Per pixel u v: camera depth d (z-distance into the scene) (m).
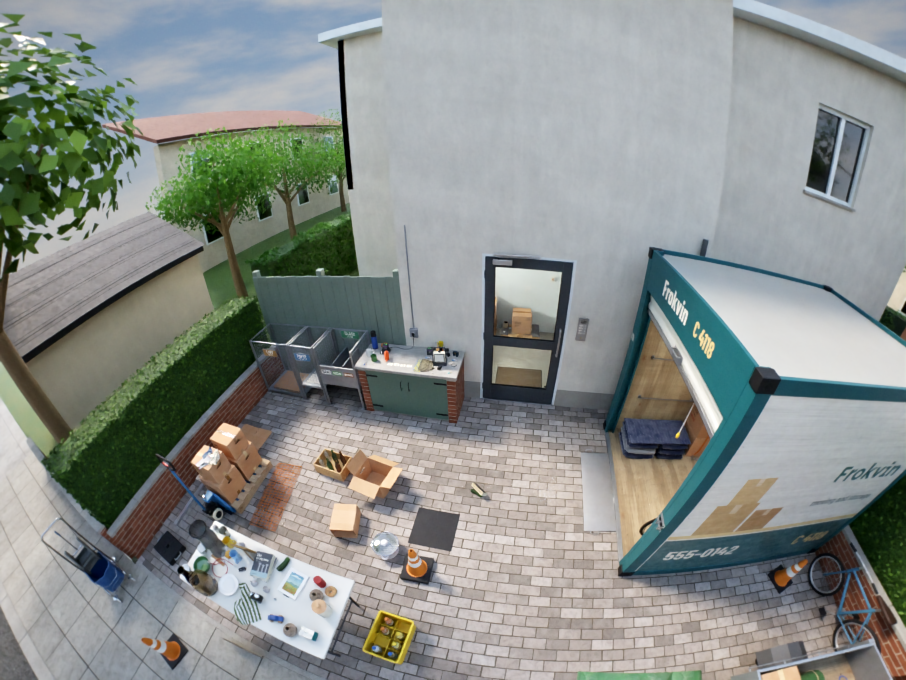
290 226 12.019
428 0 2.245
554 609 2.359
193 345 3.675
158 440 3.054
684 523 1.926
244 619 1.643
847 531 1.667
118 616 1.702
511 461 3.907
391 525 3.213
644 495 3.260
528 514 3.276
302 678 1.756
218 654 1.754
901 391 0.927
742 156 2.881
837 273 3.070
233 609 1.694
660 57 2.105
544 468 3.784
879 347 1.379
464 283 3.985
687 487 1.801
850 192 2.461
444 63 2.649
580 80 2.485
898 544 1.120
